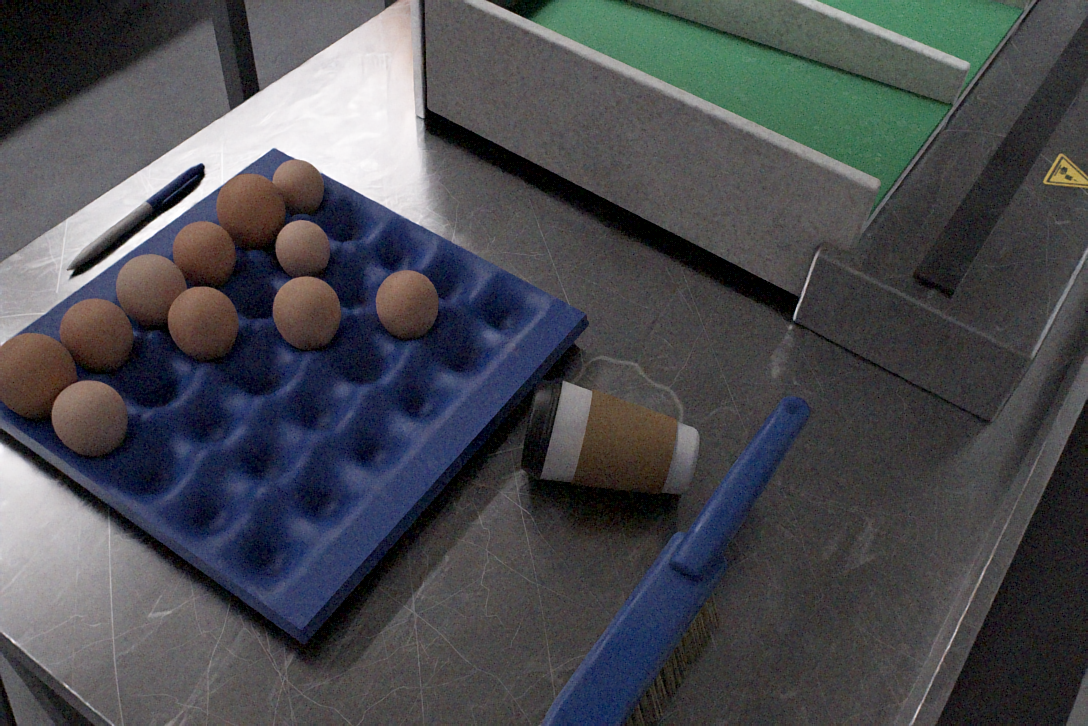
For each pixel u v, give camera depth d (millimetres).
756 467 637
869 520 706
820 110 830
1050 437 684
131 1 2396
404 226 818
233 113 928
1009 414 771
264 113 931
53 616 626
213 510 671
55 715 1042
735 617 655
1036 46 943
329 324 725
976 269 757
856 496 717
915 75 835
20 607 628
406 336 747
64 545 656
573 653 633
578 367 772
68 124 2117
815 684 631
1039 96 888
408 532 677
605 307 812
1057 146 853
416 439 691
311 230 769
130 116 2145
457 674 620
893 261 756
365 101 951
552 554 674
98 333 691
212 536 644
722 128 756
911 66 832
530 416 667
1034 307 736
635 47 895
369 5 2449
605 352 783
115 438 668
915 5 935
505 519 688
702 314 814
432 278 798
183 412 700
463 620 642
